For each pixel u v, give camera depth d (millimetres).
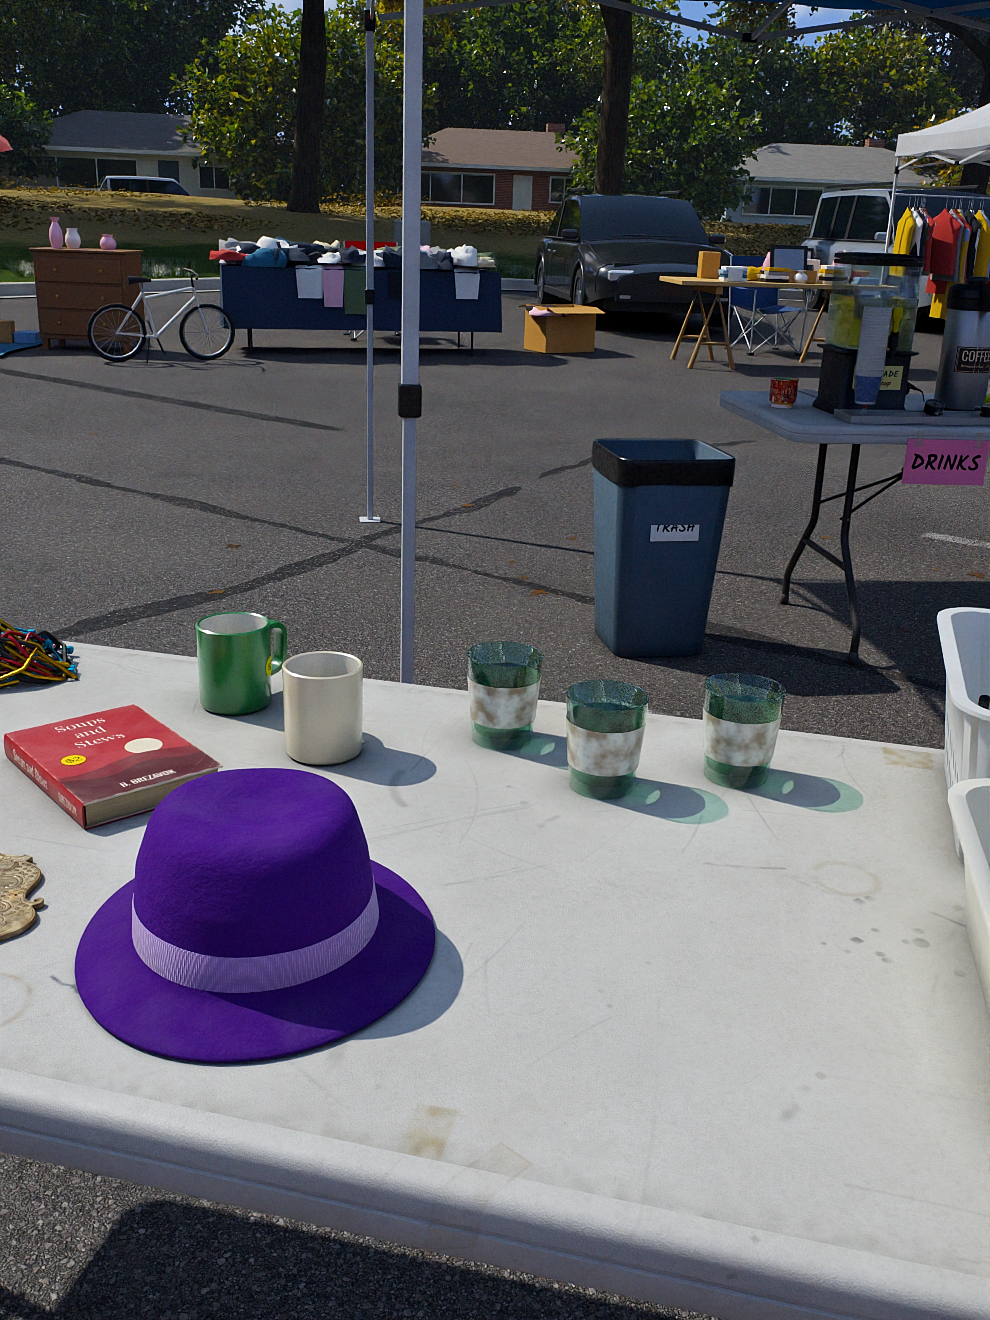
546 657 3746
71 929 926
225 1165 724
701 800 1170
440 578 4531
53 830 1072
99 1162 750
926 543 5294
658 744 1294
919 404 3966
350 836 873
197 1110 745
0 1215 1610
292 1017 815
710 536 3651
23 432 7144
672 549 3645
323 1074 780
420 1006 850
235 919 813
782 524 5547
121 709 1268
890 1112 763
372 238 4962
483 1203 687
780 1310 657
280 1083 770
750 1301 660
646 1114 754
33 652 1401
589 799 1165
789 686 3577
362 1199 706
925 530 5527
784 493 6203
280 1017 814
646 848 1077
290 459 6628
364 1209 709
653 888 1012
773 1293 655
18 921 925
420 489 6005
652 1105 762
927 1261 653
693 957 918
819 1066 803
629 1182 700
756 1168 714
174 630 3871
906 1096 778
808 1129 746
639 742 1157
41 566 4508
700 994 874
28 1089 758
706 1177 706
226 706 1321
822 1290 646
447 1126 739
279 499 5693
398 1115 746
